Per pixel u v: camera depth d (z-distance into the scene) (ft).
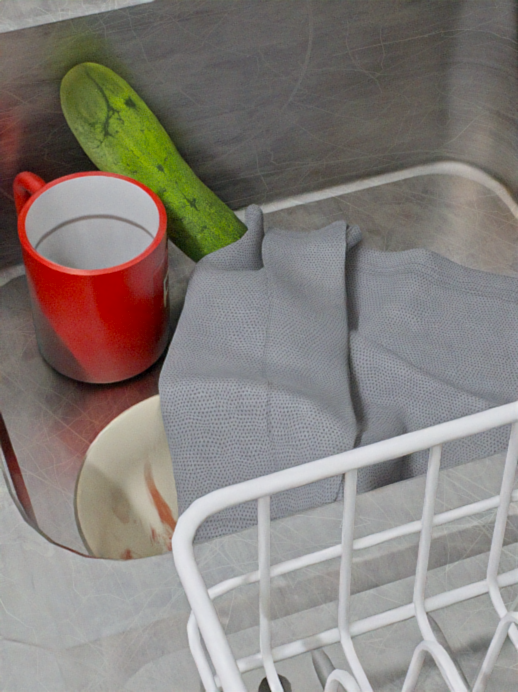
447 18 2.974
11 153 2.819
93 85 2.660
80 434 2.737
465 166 3.224
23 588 1.865
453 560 1.926
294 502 2.466
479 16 2.976
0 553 1.899
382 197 3.171
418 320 2.921
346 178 3.178
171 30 2.758
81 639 1.819
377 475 2.471
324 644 1.752
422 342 2.879
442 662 1.463
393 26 2.941
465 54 3.041
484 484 1.983
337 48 2.928
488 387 2.811
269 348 2.657
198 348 2.639
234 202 3.110
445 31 2.996
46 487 2.657
